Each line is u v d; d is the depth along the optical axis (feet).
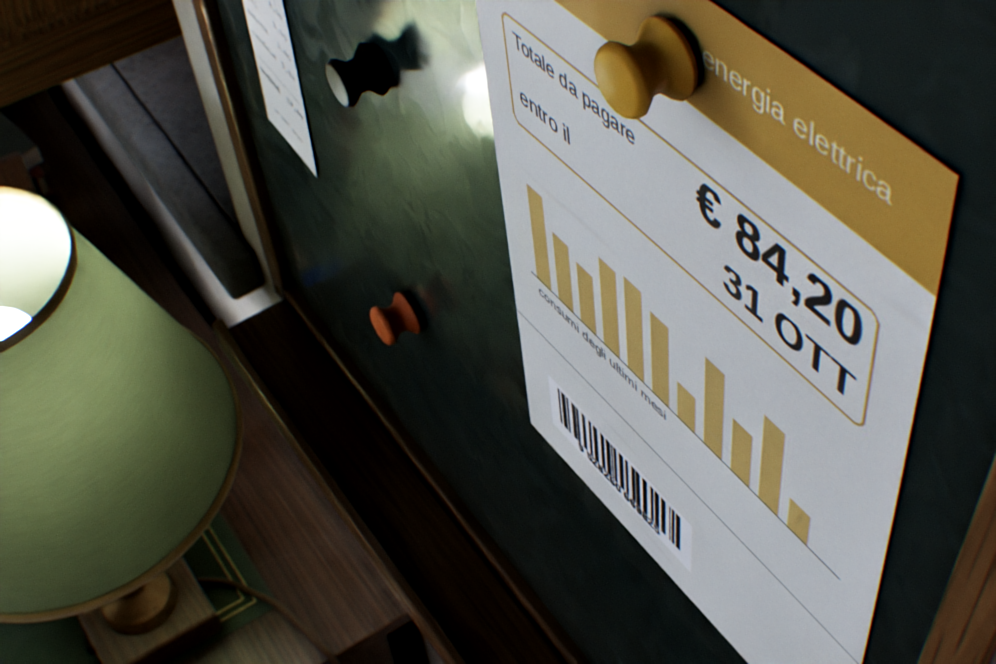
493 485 2.502
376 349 2.772
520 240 1.795
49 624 3.888
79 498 2.857
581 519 2.151
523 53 1.516
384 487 2.831
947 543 1.242
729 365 1.449
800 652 1.645
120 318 2.885
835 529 1.416
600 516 2.064
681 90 1.218
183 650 3.788
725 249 1.337
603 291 1.643
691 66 1.196
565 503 2.182
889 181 1.056
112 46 3.480
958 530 1.216
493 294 2.000
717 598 1.797
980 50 0.906
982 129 0.942
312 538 4.008
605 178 1.491
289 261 3.082
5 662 3.820
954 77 0.941
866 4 0.985
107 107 3.988
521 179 1.694
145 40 3.517
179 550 3.044
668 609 1.999
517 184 1.712
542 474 2.213
